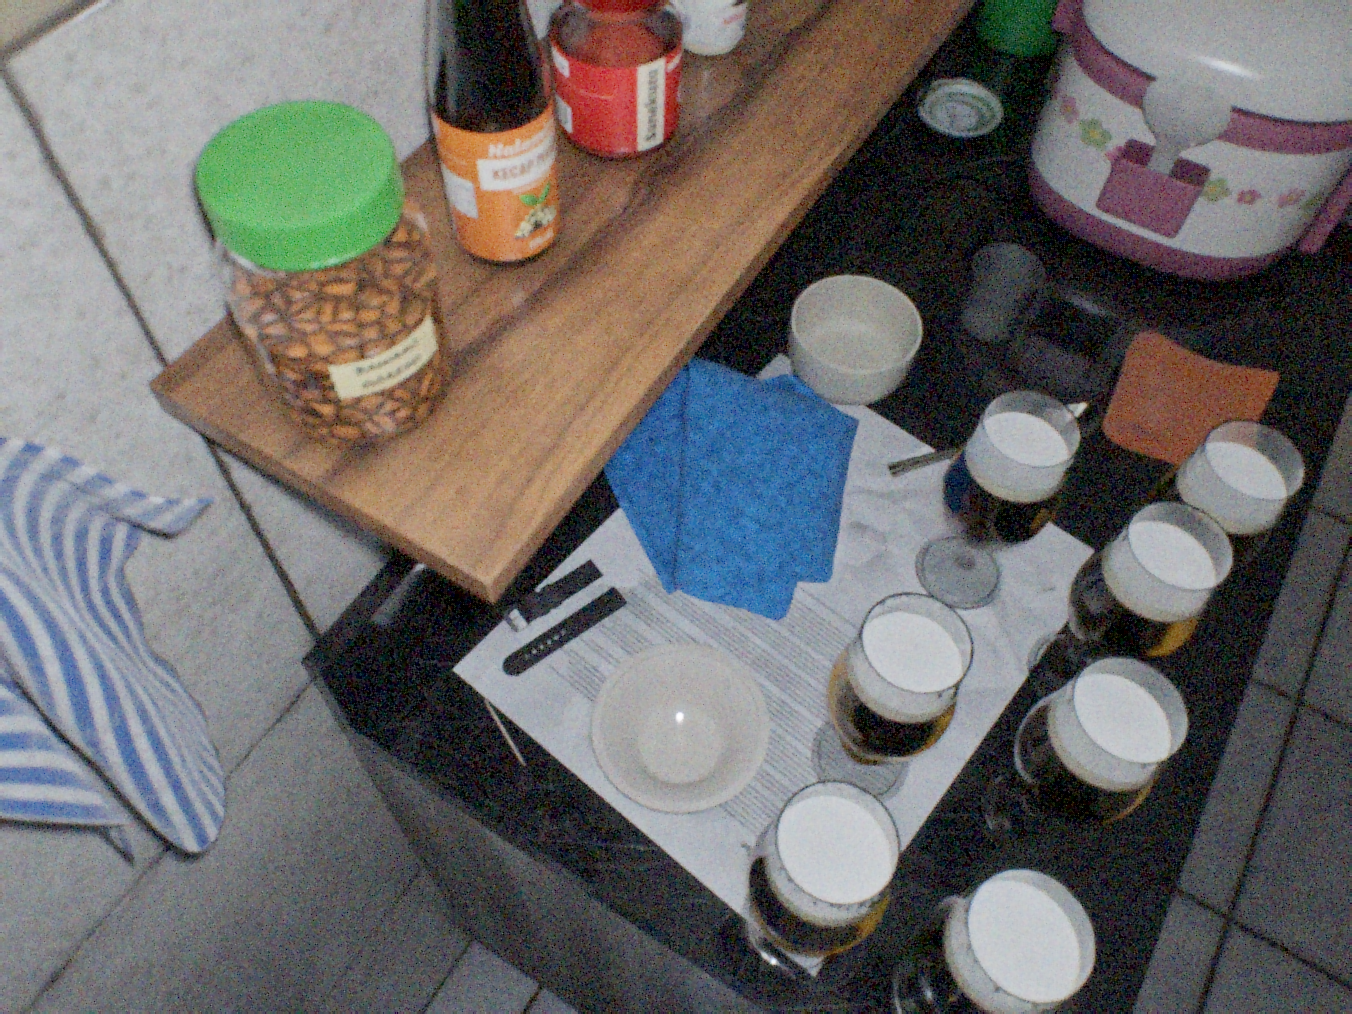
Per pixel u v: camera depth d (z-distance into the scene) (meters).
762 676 0.875
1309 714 1.785
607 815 0.812
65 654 0.460
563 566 0.924
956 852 0.804
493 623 0.894
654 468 0.967
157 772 0.525
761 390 0.959
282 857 0.890
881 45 0.668
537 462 0.495
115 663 0.498
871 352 1.044
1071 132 1.065
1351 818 1.694
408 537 0.473
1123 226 1.087
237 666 0.700
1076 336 1.079
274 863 0.882
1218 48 0.928
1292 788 1.717
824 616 0.905
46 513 0.476
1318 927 1.605
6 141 0.402
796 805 0.643
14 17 0.383
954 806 0.822
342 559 0.752
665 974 0.888
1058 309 1.098
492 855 0.920
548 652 0.879
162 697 0.564
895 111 1.258
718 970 0.762
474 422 0.506
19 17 0.384
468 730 0.844
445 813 0.894
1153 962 1.573
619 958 0.953
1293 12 0.918
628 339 0.536
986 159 1.191
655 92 0.571
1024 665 0.886
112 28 0.418
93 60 0.417
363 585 0.795
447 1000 1.522
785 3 0.689
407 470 0.491
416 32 0.569
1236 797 1.707
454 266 0.559
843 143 0.619
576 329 0.539
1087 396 1.039
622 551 0.934
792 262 1.124
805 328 1.041
